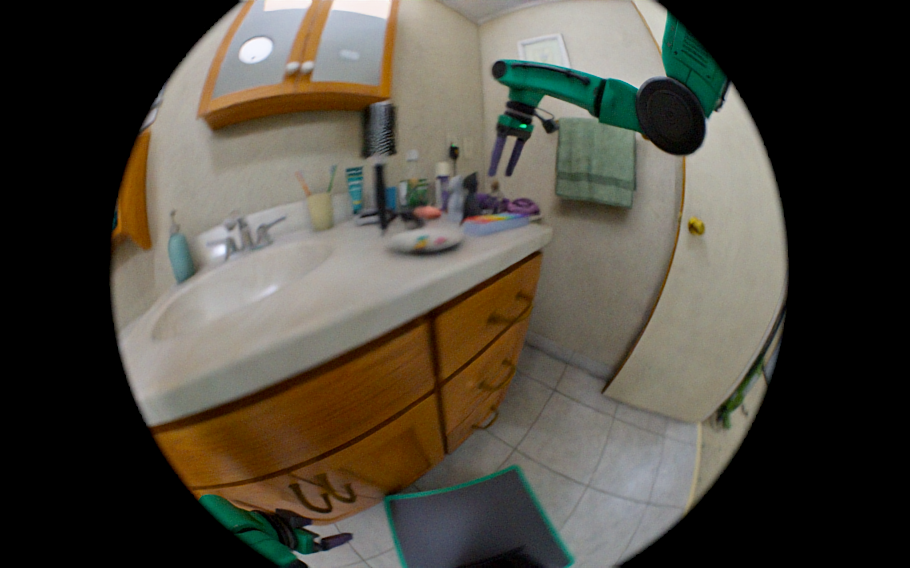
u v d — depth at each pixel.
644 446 0.312
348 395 0.147
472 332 0.274
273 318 0.110
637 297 0.598
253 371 0.074
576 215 0.739
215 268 0.225
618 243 0.625
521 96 0.257
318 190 0.490
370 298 0.141
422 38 0.449
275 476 0.076
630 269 0.606
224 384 0.054
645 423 0.417
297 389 0.108
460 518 0.209
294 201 0.445
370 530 0.197
